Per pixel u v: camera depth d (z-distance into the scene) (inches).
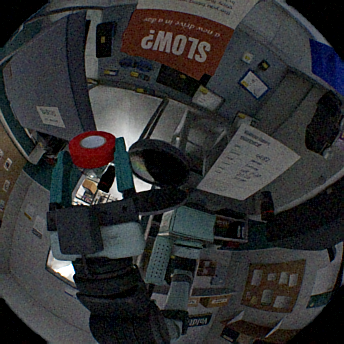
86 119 7.04
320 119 2.60
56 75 3.66
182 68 4.17
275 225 13.20
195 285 48.87
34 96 4.67
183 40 3.06
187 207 24.52
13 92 3.62
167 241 27.12
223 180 10.47
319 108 2.45
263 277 32.31
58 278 31.15
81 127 7.00
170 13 2.01
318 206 7.02
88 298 2.18
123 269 3.23
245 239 56.50
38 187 49.87
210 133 6.84
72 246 2.42
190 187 12.81
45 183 52.73
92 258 2.91
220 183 10.96
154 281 21.50
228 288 46.39
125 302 2.38
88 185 112.65
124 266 3.31
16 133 28.78
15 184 34.44
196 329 31.30
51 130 7.88
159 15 2.13
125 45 3.46
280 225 12.30
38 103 5.29
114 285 2.58
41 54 2.10
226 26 2.04
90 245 2.57
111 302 2.29
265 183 9.22
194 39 2.93
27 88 3.87
